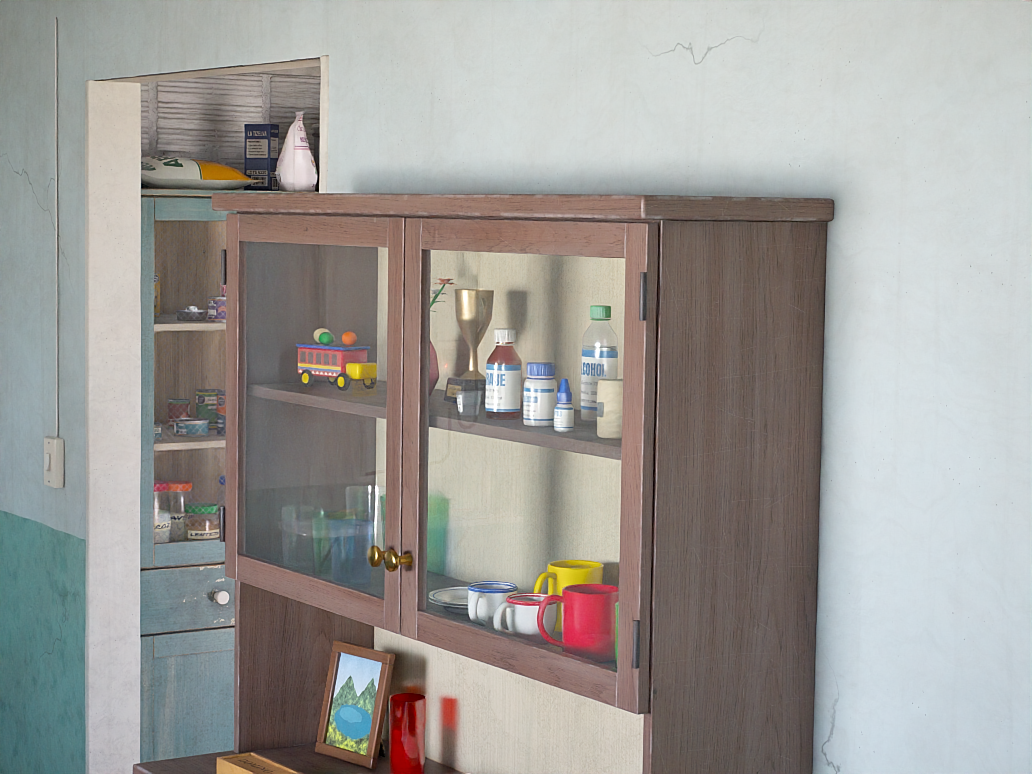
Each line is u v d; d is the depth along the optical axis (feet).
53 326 16.615
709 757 9.115
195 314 17.576
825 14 9.234
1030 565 8.367
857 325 9.129
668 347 8.827
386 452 10.533
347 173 12.734
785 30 9.452
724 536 9.067
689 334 8.882
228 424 11.967
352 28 12.631
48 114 16.543
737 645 9.152
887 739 9.069
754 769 9.258
